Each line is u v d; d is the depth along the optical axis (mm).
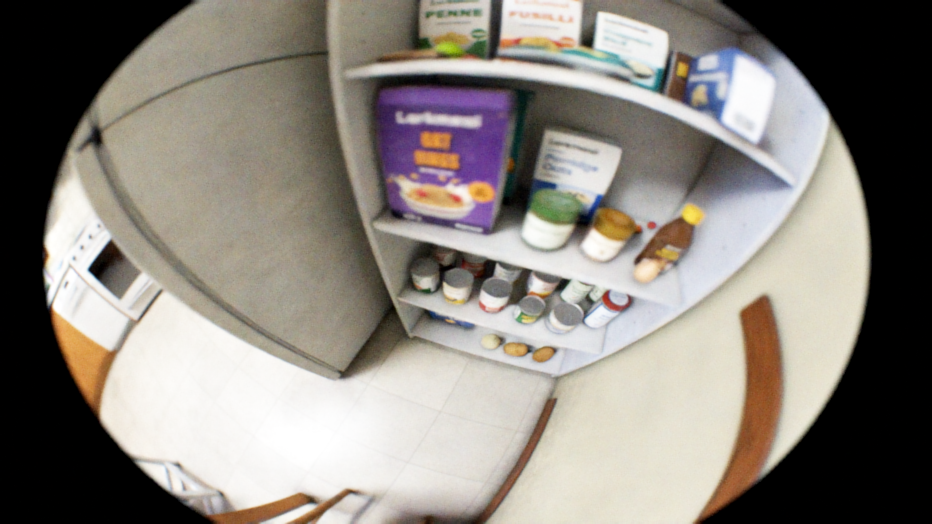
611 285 389
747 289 212
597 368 634
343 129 313
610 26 164
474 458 650
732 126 117
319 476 502
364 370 927
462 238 456
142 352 656
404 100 287
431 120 304
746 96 76
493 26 243
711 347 246
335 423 725
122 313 648
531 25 213
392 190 438
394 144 354
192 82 124
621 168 458
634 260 419
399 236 618
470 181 375
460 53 226
